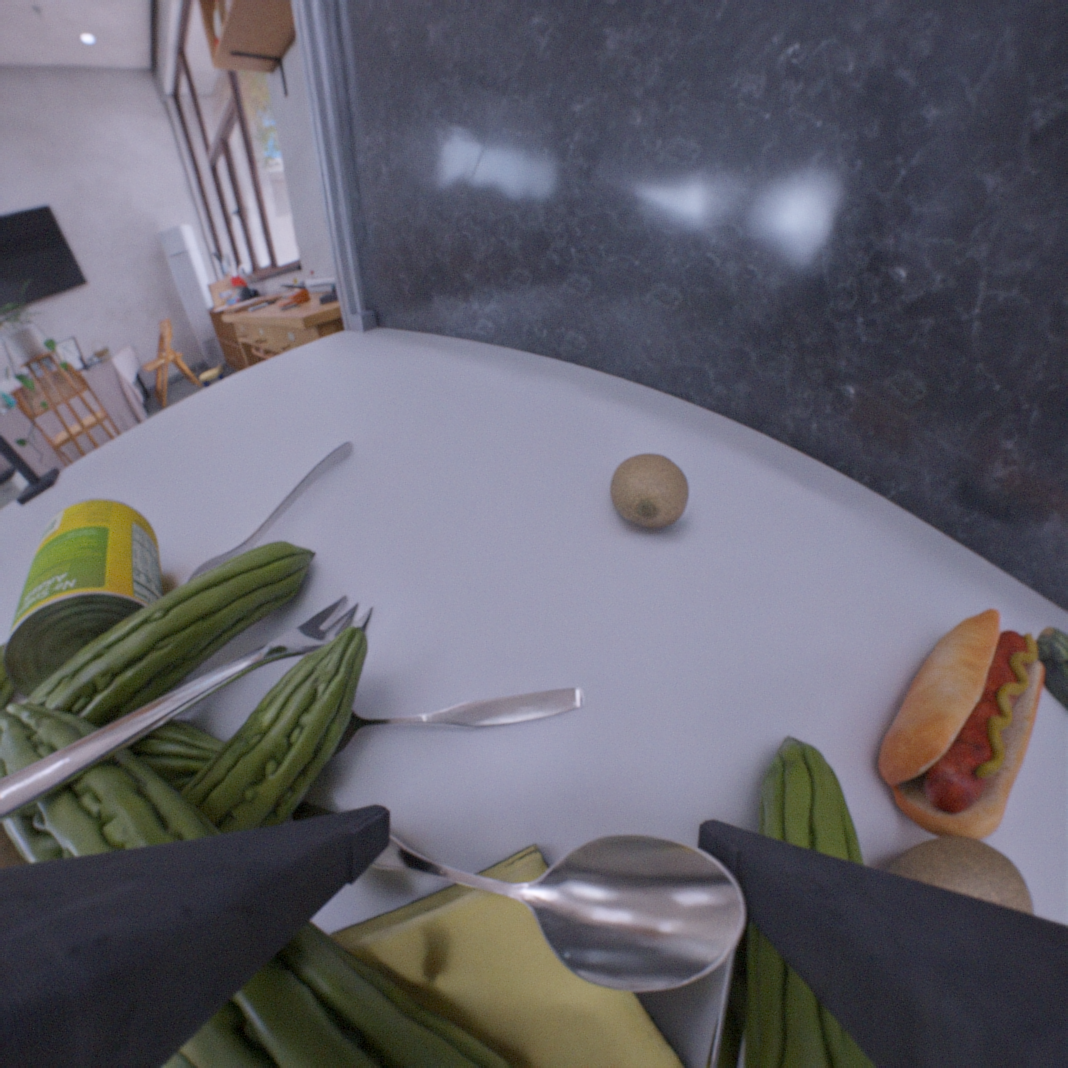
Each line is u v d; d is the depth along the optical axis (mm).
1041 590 155
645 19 123
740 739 121
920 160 97
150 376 2960
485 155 281
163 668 90
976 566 185
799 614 163
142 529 140
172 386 3162
